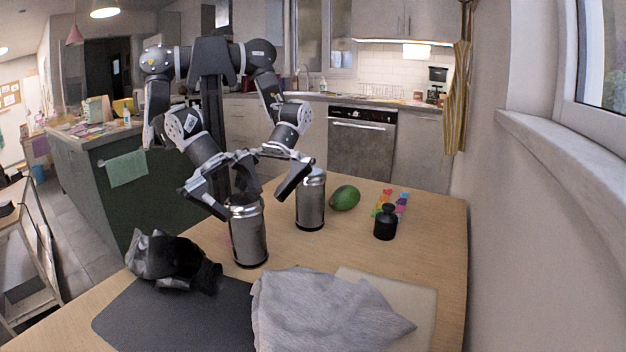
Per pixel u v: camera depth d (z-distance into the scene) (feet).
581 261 0.375
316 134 7.804
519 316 0.627
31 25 6.574
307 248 1.821
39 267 2.707
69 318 0.995
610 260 0.259
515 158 1.129
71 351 0.804
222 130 2.505
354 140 7.149
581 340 0.258
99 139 3.280
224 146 2.572
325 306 1.265
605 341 0.182
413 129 6.299
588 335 0.243
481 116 2.489
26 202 6.936
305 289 1.361
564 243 0.486
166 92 1.995
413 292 1.386
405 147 6.572
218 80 2.308
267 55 2.375
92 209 4.295
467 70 4.221
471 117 3.443
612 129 0.557
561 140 0.632
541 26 1.083
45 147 8.523
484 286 1.171
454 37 5.528
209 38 2.051
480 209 1.835
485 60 2.358
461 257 1.635
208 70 2.159
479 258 1.475
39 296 2.840
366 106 6.640
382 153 6.861
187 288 1.323
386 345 1.057
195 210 5.495
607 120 0.594
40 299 2.790
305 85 9.445
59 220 6.088
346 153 7.412
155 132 1.739
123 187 3.876
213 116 2.413
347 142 7.278
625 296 0.177
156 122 1.567
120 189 3.828
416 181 6.720
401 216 2.201
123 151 3.766
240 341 1.094
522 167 0.997
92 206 4.190
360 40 7.068
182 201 5.131
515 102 1.388
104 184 3.538
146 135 1.838
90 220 4.952
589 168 0.369
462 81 3.286
